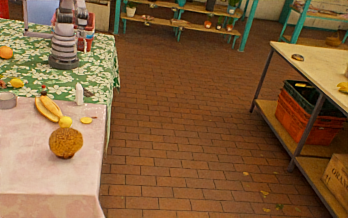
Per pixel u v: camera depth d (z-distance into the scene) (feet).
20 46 8.372
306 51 11.787
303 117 10.400
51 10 10.309
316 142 10.792
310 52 11.759
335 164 8.743
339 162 8.608
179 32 19.725
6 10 16.932
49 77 7.238
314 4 28.168
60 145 4.854
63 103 6.428
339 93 8.769
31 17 10.432
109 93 7.556
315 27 29.376
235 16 20.634
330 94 8.674
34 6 10.266
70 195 4.490
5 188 4.390
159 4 19.731
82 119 6.003
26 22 7.297
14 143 5.178
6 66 7.315
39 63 7.743
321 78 9.564
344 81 9.661
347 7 28.668
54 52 7.592
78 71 7.756
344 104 8.181
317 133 10.575
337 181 8.633
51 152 5.136
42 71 7.422
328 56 11.677
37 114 5.957
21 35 9.004
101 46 9.427
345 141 11.422
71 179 4.713
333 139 11.395
